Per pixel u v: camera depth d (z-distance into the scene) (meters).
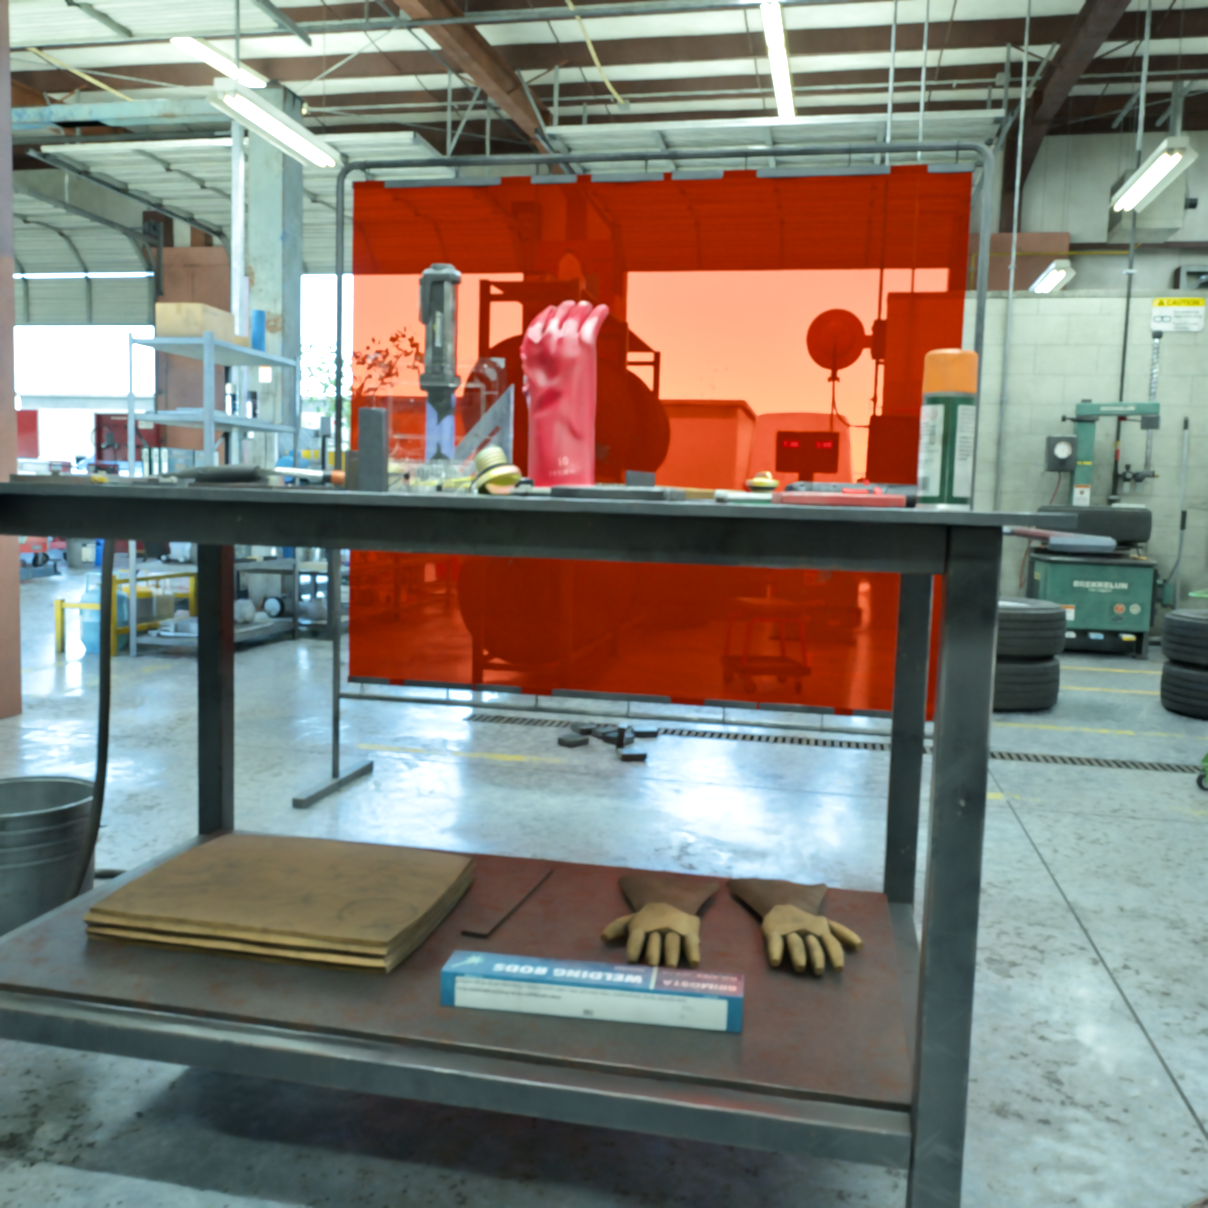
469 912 1.681
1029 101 10.772
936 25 9.337
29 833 1.958
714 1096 1.204
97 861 2.603
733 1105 1.187
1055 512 6.949
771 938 1.541
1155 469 7.591
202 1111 1.574
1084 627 6.867
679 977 1.369
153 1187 1.400
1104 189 12.015
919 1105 1.131
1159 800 3.456
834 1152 1.159
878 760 3.887
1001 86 10.362
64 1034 1.339
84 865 2.016
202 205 12.397
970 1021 1.115
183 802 3.111
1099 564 6.824
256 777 3.404
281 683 5.068
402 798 3.219
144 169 10.893
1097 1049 1.836
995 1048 1.829
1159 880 2.697
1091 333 7.600
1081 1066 1.778
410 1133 1.535
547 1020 1.342
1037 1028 1.904
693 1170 1.470
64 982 1.404
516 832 2.926
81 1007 1.364
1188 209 11.866
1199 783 3.590
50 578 10.247
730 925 1.661
